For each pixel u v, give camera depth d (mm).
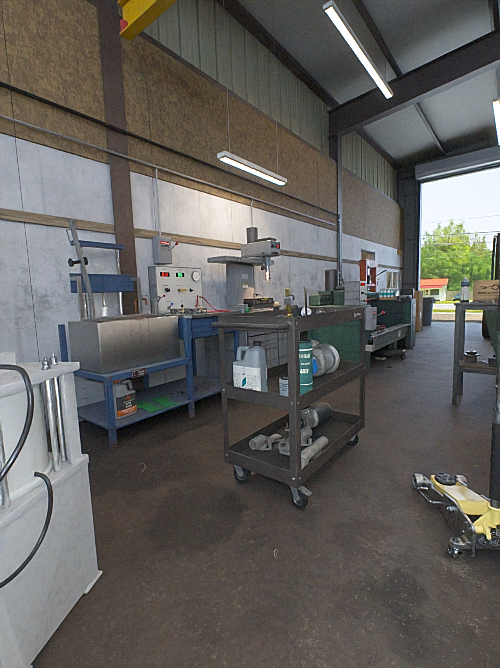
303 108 6134
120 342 2533
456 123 8283
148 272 3261
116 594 1233
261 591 1225
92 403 2990
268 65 5262
